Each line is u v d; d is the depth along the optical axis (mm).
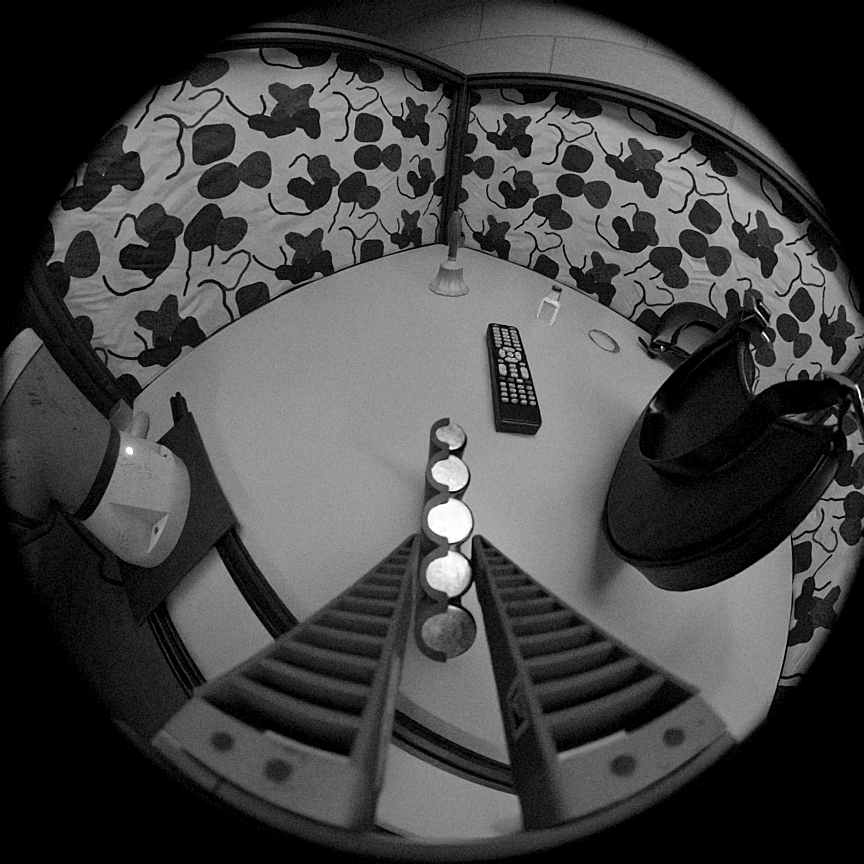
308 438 235
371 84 179
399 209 508
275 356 307
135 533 90
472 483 222
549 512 209
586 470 238
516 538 194
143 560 93
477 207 574
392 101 239
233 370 287
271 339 332
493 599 68
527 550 188
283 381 279
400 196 479
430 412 266
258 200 259
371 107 232
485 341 354
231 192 205
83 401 55
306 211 342
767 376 264
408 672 125
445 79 218
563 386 312
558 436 261
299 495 199
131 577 89
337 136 255
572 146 294
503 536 195
